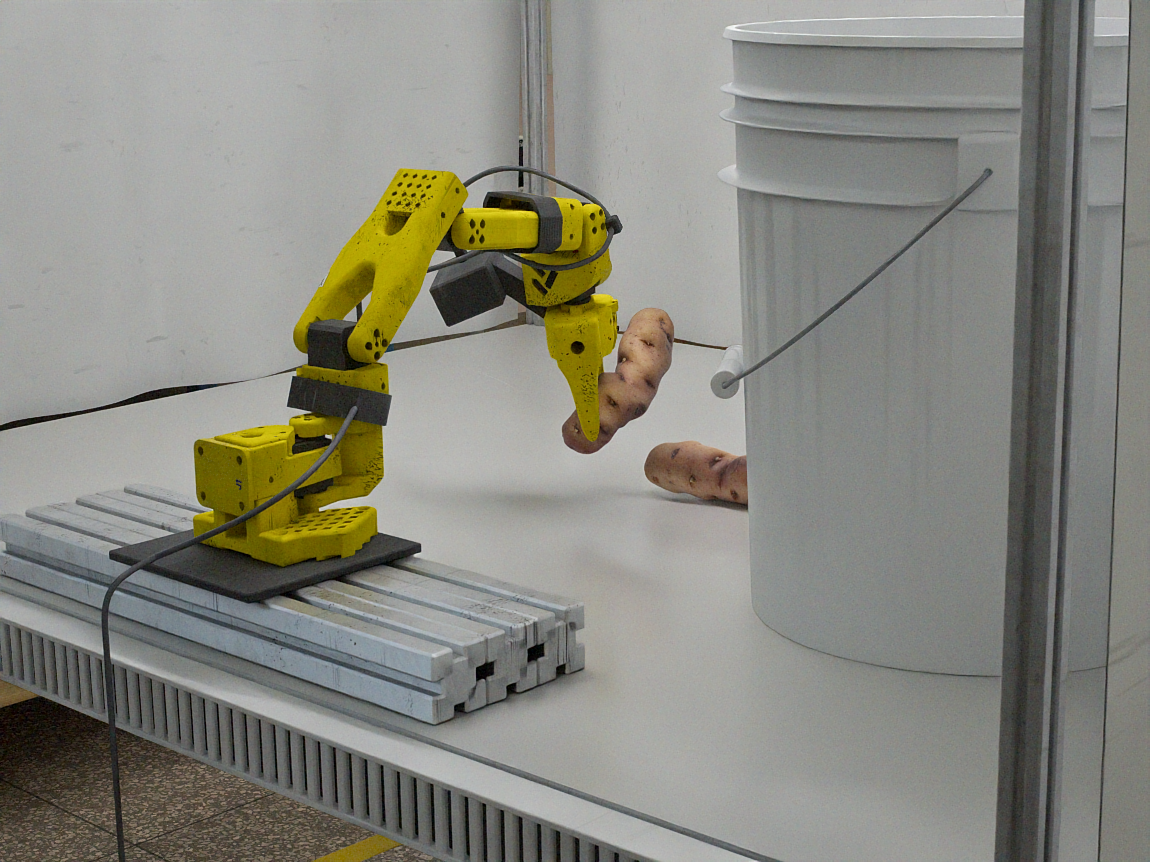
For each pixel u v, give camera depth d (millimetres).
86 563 1307
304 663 1171
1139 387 791
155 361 1955
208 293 1967
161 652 1236
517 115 2244
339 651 1148
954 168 1095
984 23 1354
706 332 2138
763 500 1240
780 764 1047
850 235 1132
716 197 2099
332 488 1299
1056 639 831
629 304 2209
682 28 2096
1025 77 781
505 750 1071
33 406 1849
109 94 1845
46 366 1848
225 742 1165
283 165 1997
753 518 1265
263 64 1962
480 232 1349
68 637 1265
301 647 1182
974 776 1028
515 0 2208
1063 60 769
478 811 1028
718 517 1498
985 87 1081
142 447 1733
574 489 1581
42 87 1801
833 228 1138
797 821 979
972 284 1109
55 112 1812
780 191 1153
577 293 1469
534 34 2185
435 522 1496
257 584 1200
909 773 1033
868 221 1123
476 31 2167
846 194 1125
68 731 3398
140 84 1890
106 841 2976
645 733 1091
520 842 1014
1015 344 805
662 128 2141
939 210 1103
